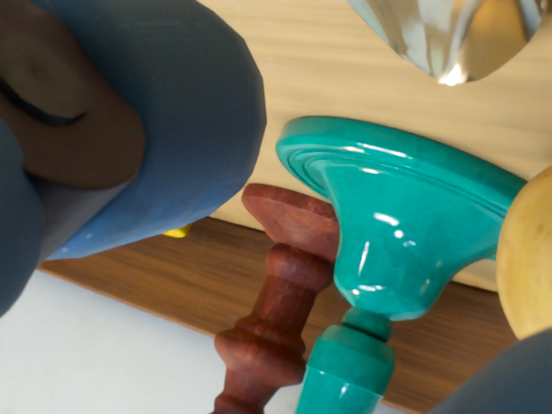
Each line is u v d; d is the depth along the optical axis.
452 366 0.438
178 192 0.067
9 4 0.057
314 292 0.421
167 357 0.566
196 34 0.068
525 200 0.202
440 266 0.289
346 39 0.215
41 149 0.051
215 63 0.069
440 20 0.172
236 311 0.528
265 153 0.355
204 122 0.066
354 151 0.270
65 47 0.059
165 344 0.571
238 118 0.070
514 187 0.261
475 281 0.438
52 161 0.051
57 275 0.632
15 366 0.644
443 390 0.436
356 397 0.284
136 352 0.583
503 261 0.205
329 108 0.270
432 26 0.175
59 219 0.053
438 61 0.182
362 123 0.268
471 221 0.280
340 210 0.301
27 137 0.051
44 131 0.052
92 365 0.601
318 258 0.417
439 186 0.270
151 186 0.063
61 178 0.051
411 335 0.458
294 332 0.414
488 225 0.281
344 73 0.237
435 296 0.295
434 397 0.437
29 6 0.059
